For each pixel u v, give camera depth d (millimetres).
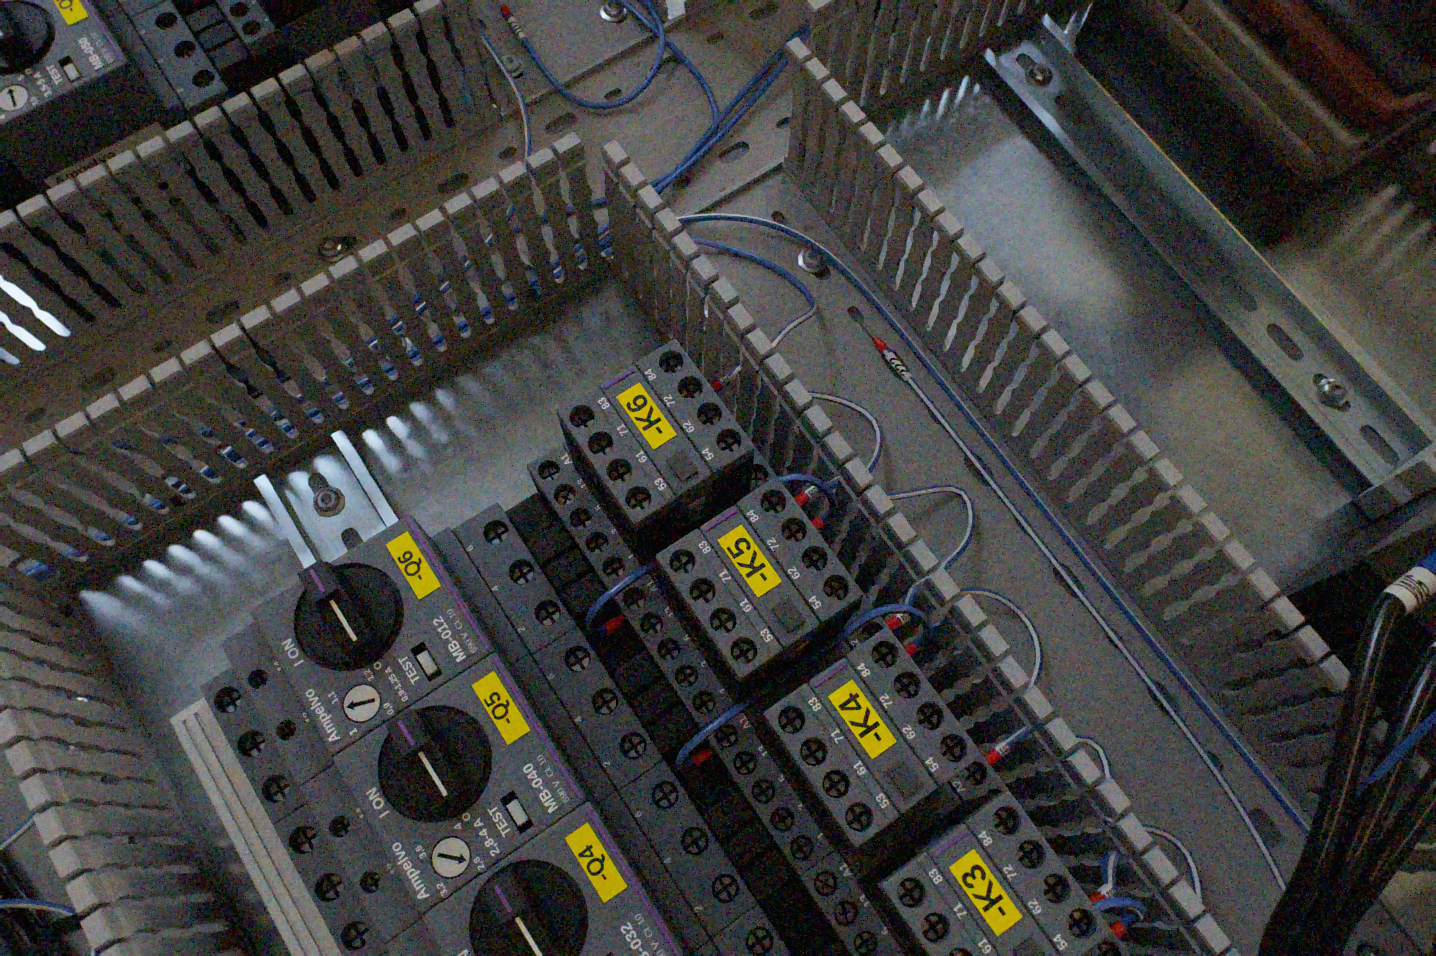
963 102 459
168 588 392
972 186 446
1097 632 388
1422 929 360
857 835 249
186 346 419
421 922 276
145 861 321
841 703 257
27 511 341
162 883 322
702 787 316
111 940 282
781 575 267
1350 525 403
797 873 288
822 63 402
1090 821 368
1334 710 320
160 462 362
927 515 400
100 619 388
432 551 298
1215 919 358
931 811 293
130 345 419
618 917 270
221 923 346
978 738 353
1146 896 302
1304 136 388
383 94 422
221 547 396
